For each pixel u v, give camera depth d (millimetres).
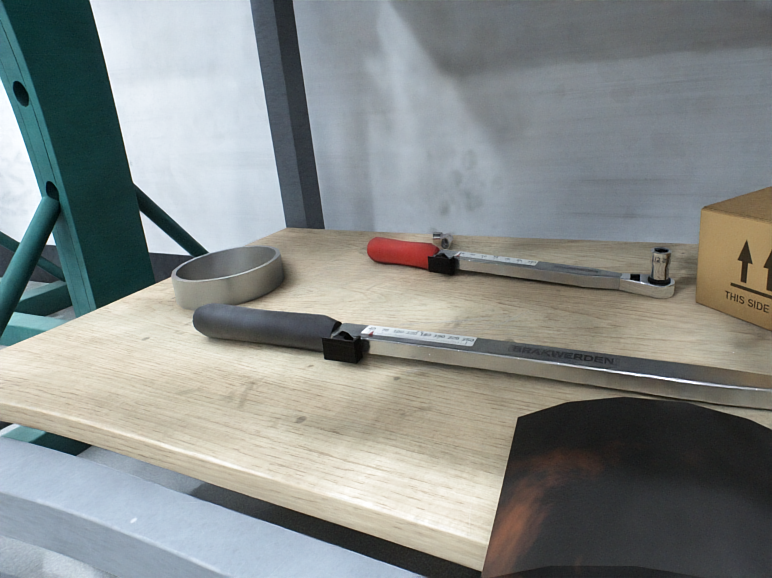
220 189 1154
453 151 898
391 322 533
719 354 423
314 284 660
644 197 789
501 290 585
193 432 390
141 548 332
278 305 606
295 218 944
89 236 755
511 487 293
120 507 356
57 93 711
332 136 994
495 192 886
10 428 843
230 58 1045
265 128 1056
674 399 374
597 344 454
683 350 434
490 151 870
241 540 320
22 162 1431
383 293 610
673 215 780
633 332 469
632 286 542
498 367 413
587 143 802
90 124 750
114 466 725
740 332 453
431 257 637
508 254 699
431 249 656
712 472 266
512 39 808
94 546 357
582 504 259
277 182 1081
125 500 361
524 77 815
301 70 909
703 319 480
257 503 634
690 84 726
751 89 698
